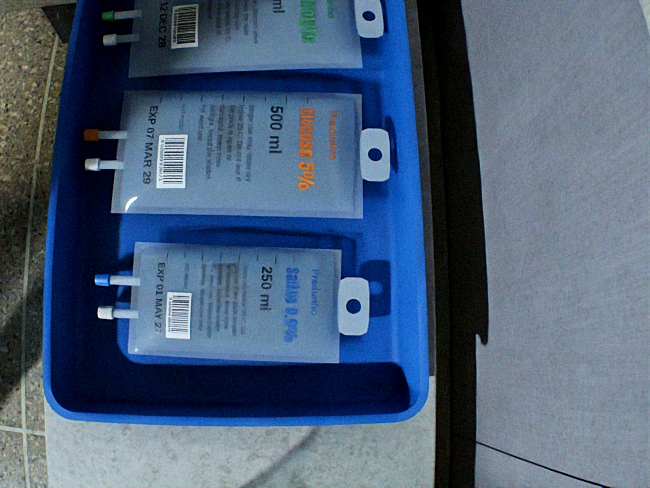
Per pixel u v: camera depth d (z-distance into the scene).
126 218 0.524
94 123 0.539
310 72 0.558
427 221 0.538
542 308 0.408
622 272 0.298
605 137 0.315
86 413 0.445
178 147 0.490
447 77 0.661
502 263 0.494
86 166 0.504
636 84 0.274
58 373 0.462
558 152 0.382
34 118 0.773
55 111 0.776
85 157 0.529
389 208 0.534
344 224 0.531
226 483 0.487
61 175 0.485
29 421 0.695
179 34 0.514
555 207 0.389
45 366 0.450
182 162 0.489
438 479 0.643
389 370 0.509
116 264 0.516
